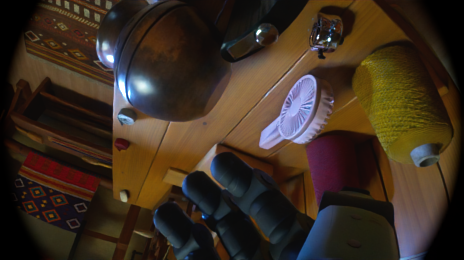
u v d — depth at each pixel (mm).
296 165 581
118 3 213
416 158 205
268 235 71
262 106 408
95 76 1371
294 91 346
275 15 155
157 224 86
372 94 256
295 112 314
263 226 72
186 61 197
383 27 253
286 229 66
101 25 211
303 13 259
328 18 230
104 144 2051
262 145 443
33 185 1336
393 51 251
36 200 1300
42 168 1428
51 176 1438
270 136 403
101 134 2027
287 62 322
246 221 85
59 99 1411
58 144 1345
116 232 1724
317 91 273
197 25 205
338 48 290
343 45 285
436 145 197
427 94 205
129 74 198
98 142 2030
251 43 172
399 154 223
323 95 274
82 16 1010
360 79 285
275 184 85
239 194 80
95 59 1248
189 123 484
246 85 370
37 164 1420
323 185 389
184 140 548
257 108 414
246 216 89
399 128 209
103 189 1851
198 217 1254
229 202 90
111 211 1791
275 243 68
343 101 370
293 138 305
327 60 309
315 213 512
